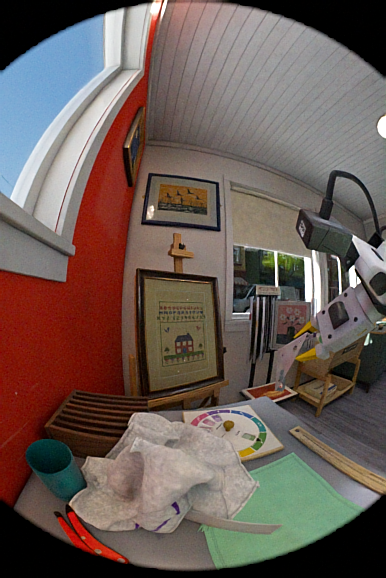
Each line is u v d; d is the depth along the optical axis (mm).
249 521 66
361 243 115
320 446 186
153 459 98
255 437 269
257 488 134
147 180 1347
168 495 69
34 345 236
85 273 527
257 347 1111
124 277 1284
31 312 237
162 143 1404
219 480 90
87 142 330
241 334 1452
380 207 1563
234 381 1414
